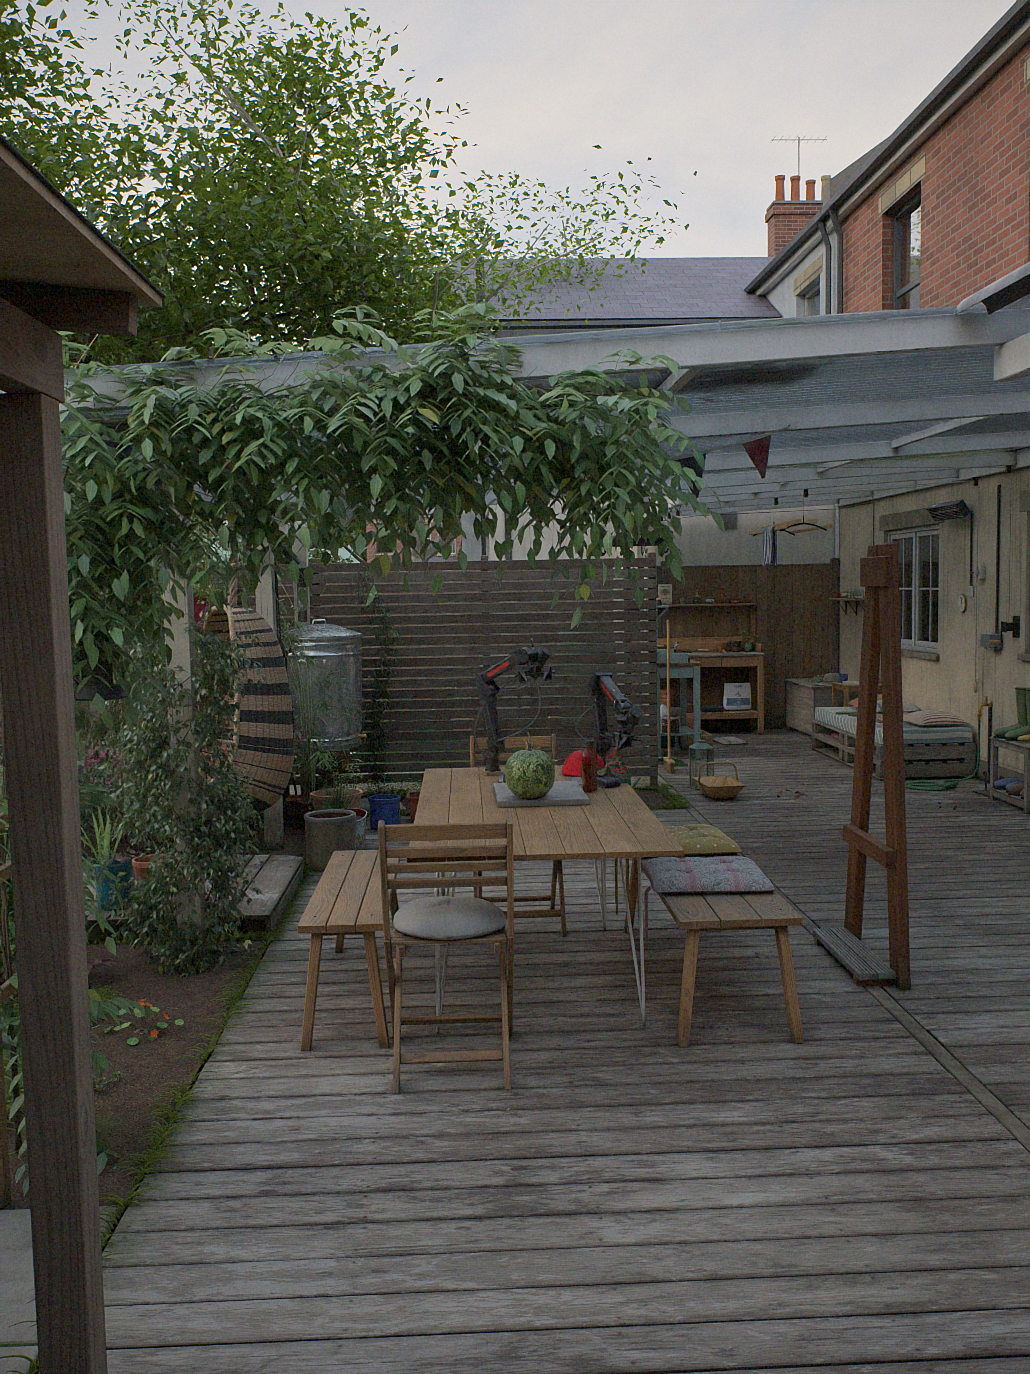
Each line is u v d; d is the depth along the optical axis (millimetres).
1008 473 9195
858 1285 2809
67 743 1606
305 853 7535
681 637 13360
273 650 6868
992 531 9495
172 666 5218
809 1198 3208
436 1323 2694
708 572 13307
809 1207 3163
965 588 10029
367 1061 4198
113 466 3427
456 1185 3316
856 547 12779
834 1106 3768
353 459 3313
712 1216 3127
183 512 3586
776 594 13361
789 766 10703
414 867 3913
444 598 9469
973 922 5751
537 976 5082
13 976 3310
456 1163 3442
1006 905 6047
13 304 1569
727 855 5225
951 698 10369
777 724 13483
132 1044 4381
